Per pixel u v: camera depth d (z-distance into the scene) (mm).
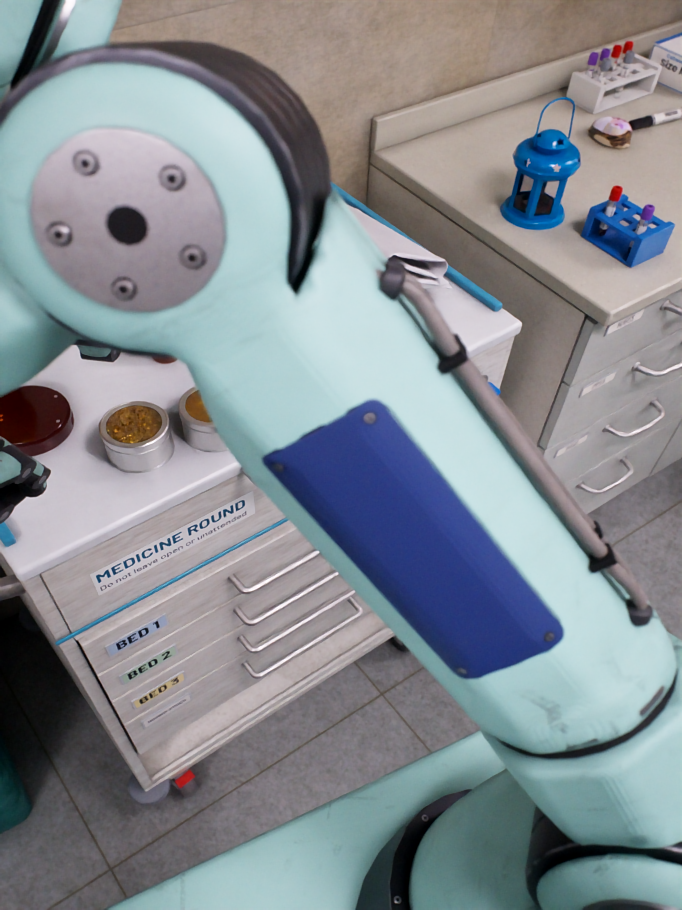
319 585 1153
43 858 1500
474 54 1427
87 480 868
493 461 306
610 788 351
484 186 1372
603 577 338
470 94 1466
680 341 1468
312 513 304
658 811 359
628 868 373
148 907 558
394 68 1348
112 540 854
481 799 513
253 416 282
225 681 1289
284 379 274
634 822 361
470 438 300
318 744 1650
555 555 322
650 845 369
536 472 312
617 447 1689
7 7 377
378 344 280
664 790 357
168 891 565
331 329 271
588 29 1549
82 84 232
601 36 1584
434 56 1379
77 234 250
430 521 296
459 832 501
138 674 1087
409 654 1782
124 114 233
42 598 856
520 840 473
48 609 876
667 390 1617
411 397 287
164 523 890
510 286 1320
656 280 1224
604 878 379
